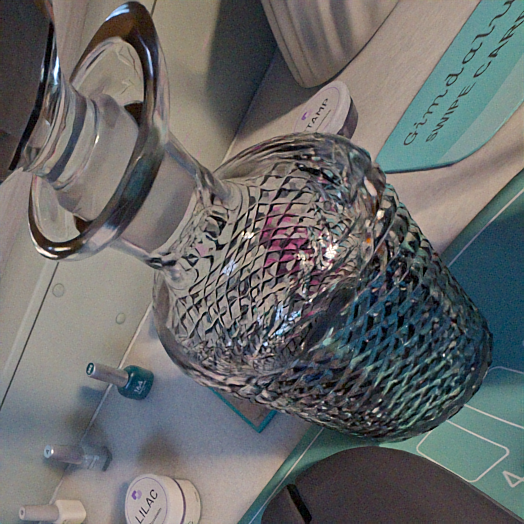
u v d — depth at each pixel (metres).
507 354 0.241
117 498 0.462
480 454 0.242
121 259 0.408
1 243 0.425
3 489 0.505
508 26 0.275
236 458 0.358
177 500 0.357
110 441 0.481
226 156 0.397
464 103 0.276
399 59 0.307
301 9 0.302
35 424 0.471
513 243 0.248
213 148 0.389
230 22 0.345
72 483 0.526
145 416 0.443
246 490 0.348
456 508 0.217
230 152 0.396
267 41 0.366
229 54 0.355
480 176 0.264
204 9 0.333
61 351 0.434
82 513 0.495
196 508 0.372
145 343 0.454
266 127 0.370
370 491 0.243
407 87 0.299
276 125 0.363
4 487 0.503
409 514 0.226
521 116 0.261
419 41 0.302
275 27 0.317
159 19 0.320
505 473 0.235
